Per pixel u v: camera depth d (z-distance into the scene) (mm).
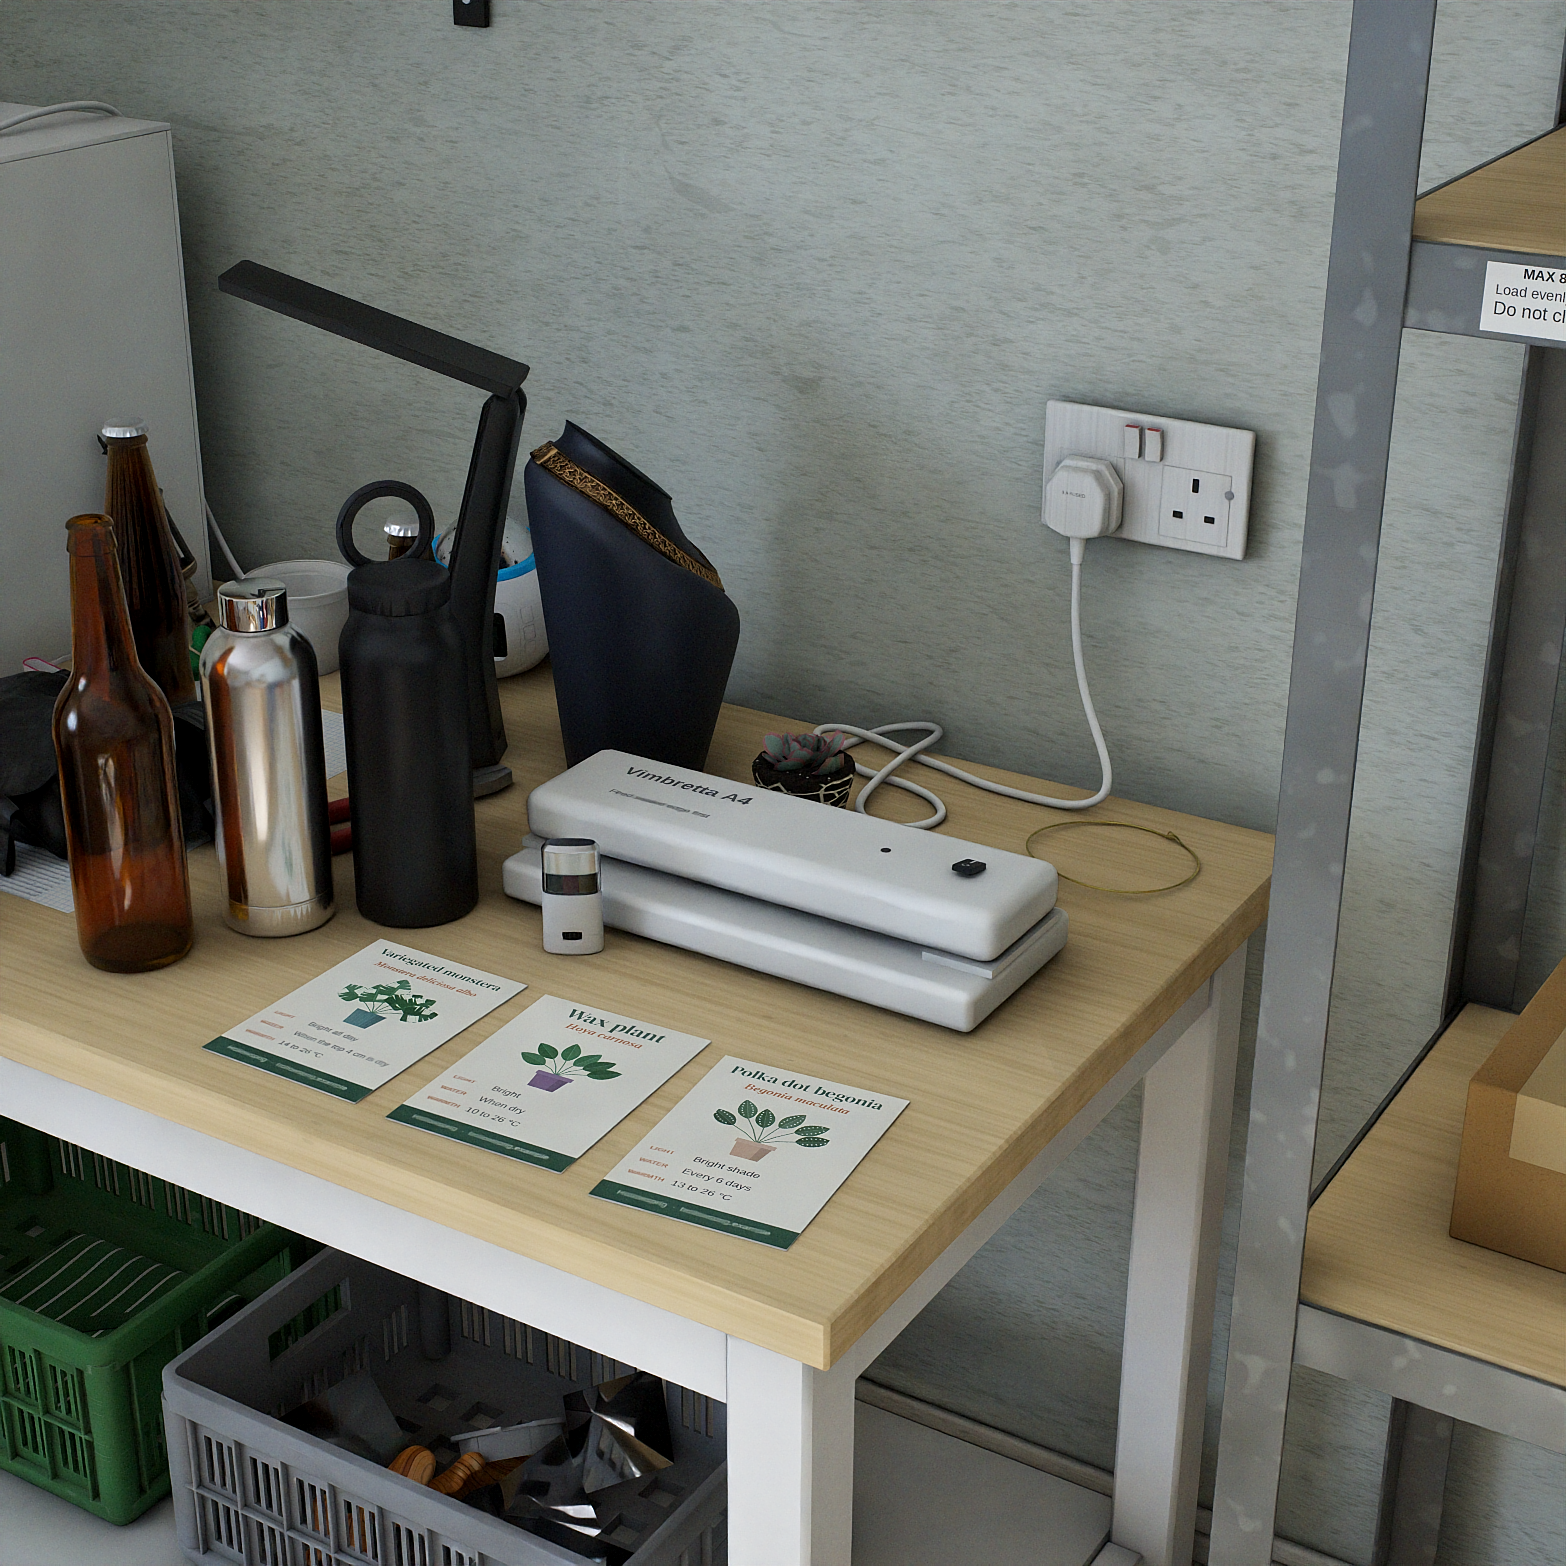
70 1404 1962
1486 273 1091
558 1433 1882
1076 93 1599
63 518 1911
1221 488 1621
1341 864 1224
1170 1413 1792
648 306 1831
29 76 2078
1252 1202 1320
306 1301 1886
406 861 1519
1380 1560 1805
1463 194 1193
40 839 1613
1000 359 1694
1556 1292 1338
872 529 1795
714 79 1736
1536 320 1086
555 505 1624
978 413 1717
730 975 1488
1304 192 1543
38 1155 2232
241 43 1947
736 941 1480
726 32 1718
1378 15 1074
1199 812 1734
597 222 1829
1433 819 1643
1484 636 1581
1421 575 1589
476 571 1703
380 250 1945
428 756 1495
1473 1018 1608
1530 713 1546
